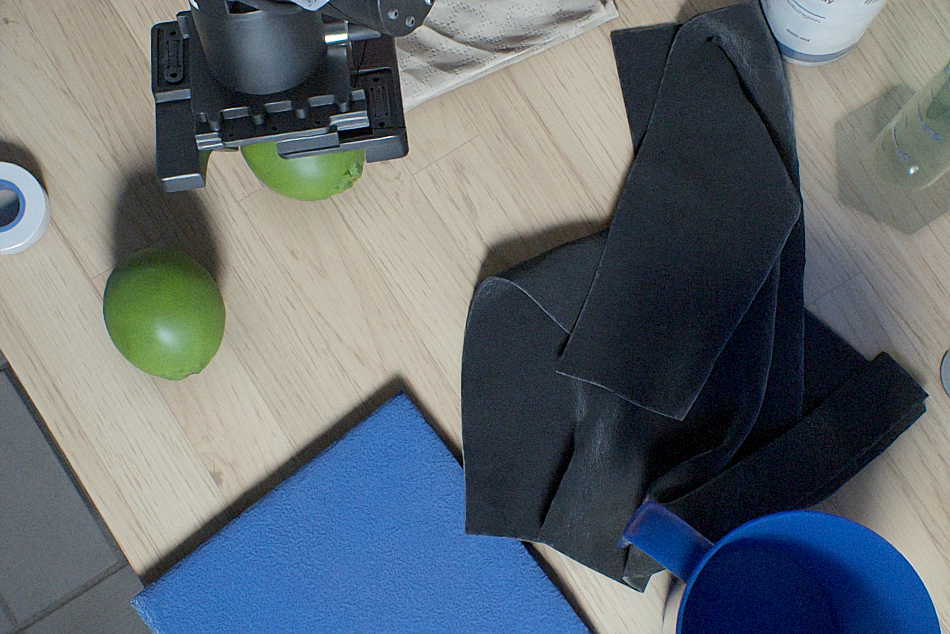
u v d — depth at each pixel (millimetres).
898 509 881
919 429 888
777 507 865
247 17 721
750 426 863
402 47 913
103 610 1735
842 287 900
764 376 869
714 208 881
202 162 775
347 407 888
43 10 922
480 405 886
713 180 887
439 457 873
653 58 918
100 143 910
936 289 900
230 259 900
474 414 885
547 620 859
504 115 915
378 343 893
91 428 885
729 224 877
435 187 908
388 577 862
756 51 893
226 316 895
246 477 881
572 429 884
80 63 917
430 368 891
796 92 918
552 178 909
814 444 871
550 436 884
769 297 878
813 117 915
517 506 873
